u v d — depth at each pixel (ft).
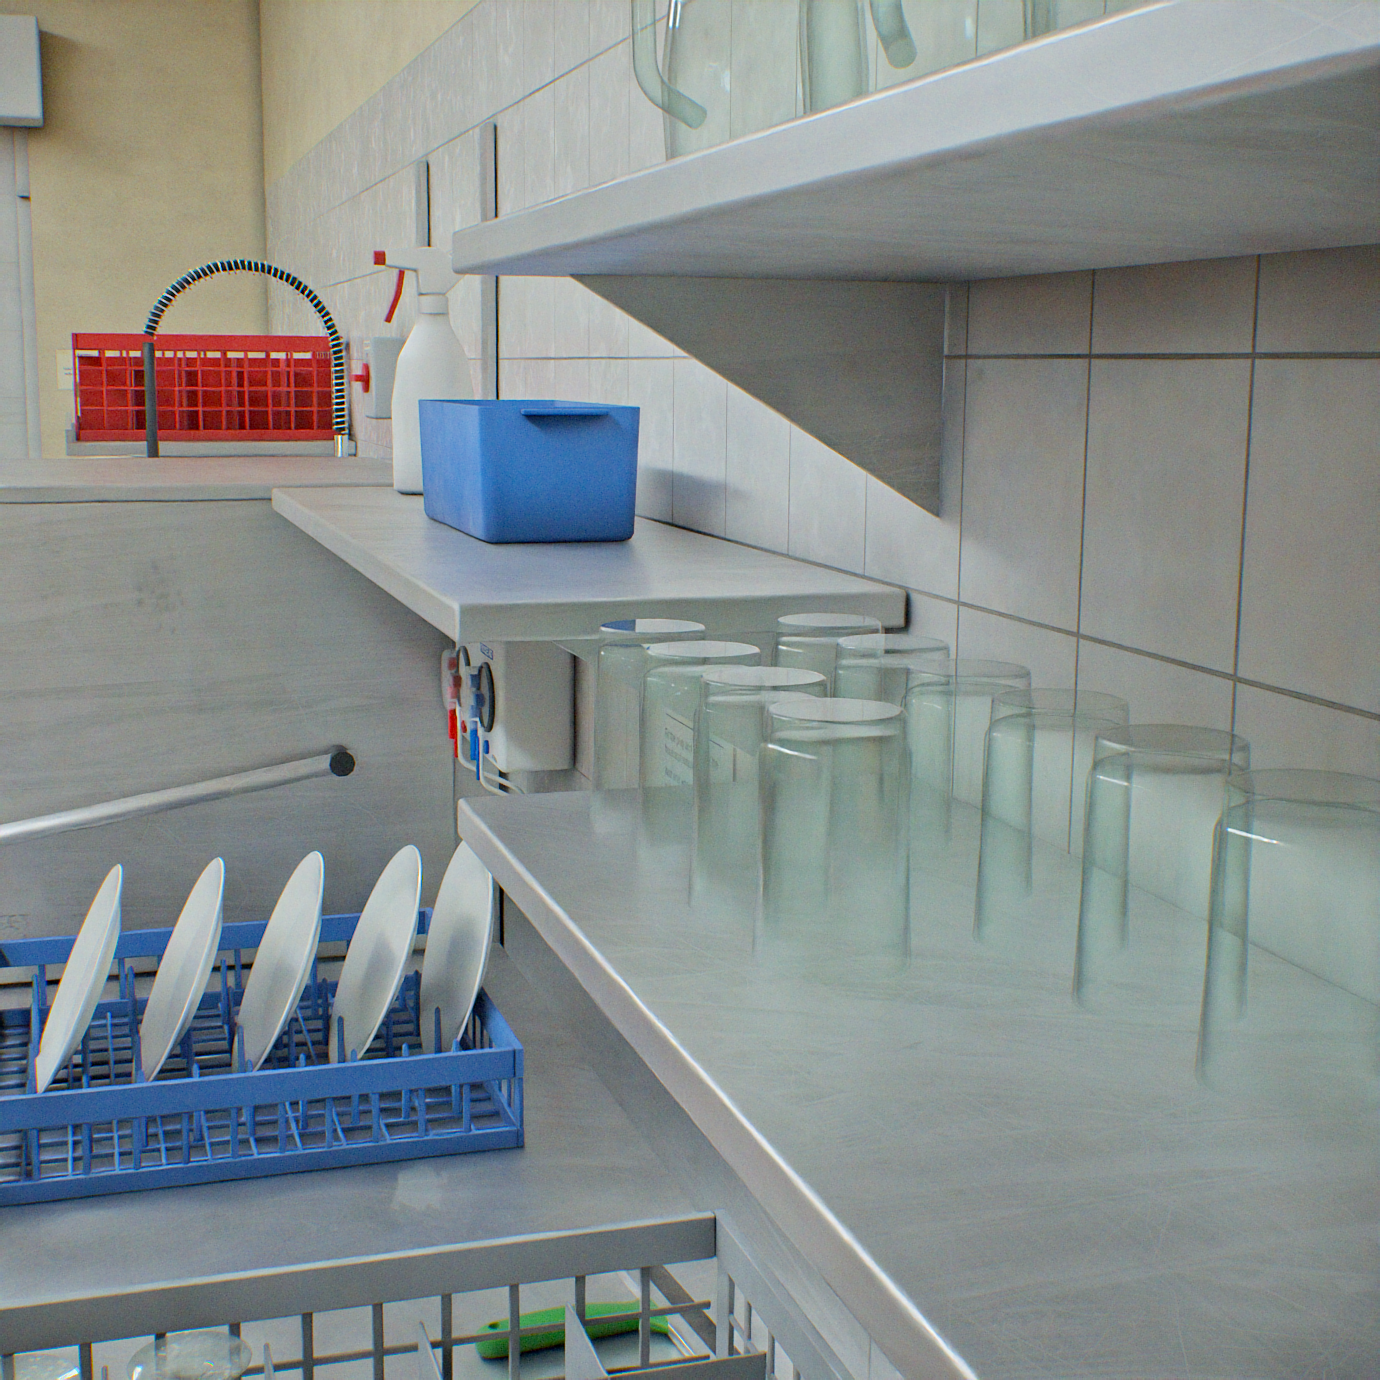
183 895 7.711
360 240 11.583
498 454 5.028
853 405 3.854
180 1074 6.655
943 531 3.949
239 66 16.766
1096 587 3.364
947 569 3.938
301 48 13.987
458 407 5.274
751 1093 2.310
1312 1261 1.887
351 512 6.121
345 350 12.414
